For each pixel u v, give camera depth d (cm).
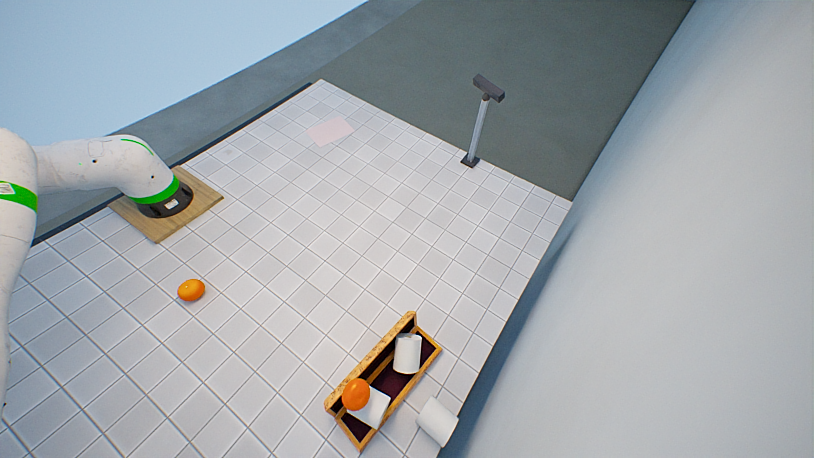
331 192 123.4
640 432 25.4
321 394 85.7
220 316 96.4
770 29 58.0
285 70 326.3
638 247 48.0
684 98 85.6
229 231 112.5
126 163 96.4
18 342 92.6
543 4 401.5
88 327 94.5
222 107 291.6
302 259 107.2
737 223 29.6
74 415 83.6
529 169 253.2
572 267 85.7
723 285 26.3
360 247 110.3
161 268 104.4
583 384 38.8
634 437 25.7
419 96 301.3
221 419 82.7
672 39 331.1
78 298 98.9
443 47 348.0
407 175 129.5
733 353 21.7
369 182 126.8
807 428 16.1
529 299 134.0
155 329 94.2
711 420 20.5
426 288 102.7
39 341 92.7
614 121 286.2
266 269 104.9
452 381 88.2
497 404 78.6
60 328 94.4
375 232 113.9
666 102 108.8
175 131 272.4
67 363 89.7
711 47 97.7
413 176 129.3
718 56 81.0
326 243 110.8
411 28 367.3
